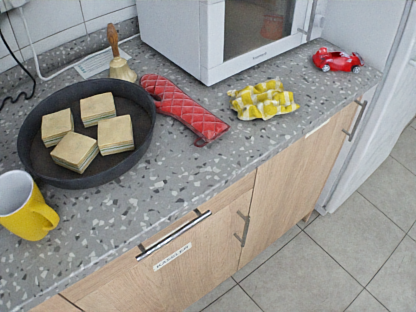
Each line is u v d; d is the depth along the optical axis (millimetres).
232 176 571
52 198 531
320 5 809
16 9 647
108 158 593
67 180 503
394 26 765
